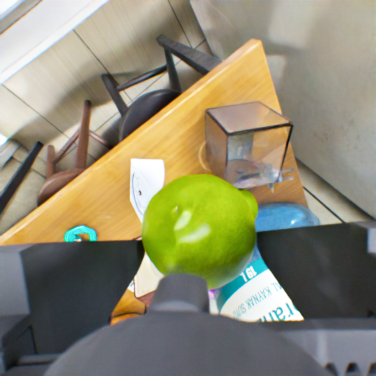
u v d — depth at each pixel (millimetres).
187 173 321
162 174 308
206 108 265
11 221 694
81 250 77
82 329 76
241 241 106
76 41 753
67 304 70
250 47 237
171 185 119
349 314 59
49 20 550
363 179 433
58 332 66
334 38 296
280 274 97
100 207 316
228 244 101
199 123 275
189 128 276
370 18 240
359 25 256
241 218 108
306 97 439
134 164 270
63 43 748
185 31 817
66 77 808
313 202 623
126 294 490
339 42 293
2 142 886
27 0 163
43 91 817
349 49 285
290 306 263
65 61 779
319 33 314
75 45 759
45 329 62
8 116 838
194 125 275
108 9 725
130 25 764
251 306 293
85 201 303
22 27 546
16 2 158
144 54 828
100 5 567
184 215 102
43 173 922
